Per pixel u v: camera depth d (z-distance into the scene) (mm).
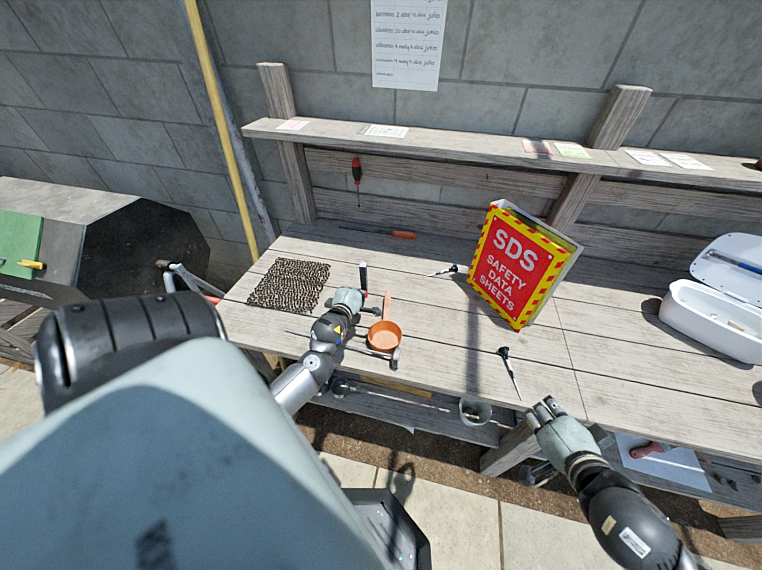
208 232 1521
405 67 807
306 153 1031
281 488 102
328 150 1006
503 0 674
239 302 878
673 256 1012
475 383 696
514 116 835
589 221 1010
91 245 882
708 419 646
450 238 1157
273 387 490
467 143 782
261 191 1243
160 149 1204
